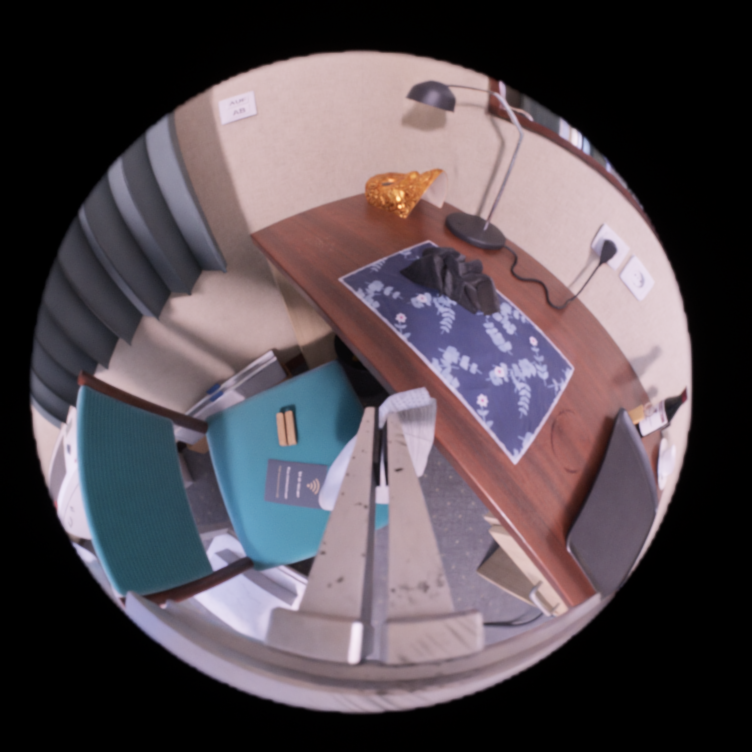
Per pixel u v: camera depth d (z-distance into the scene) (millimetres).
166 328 535
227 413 581
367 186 484
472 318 353
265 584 585
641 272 194
